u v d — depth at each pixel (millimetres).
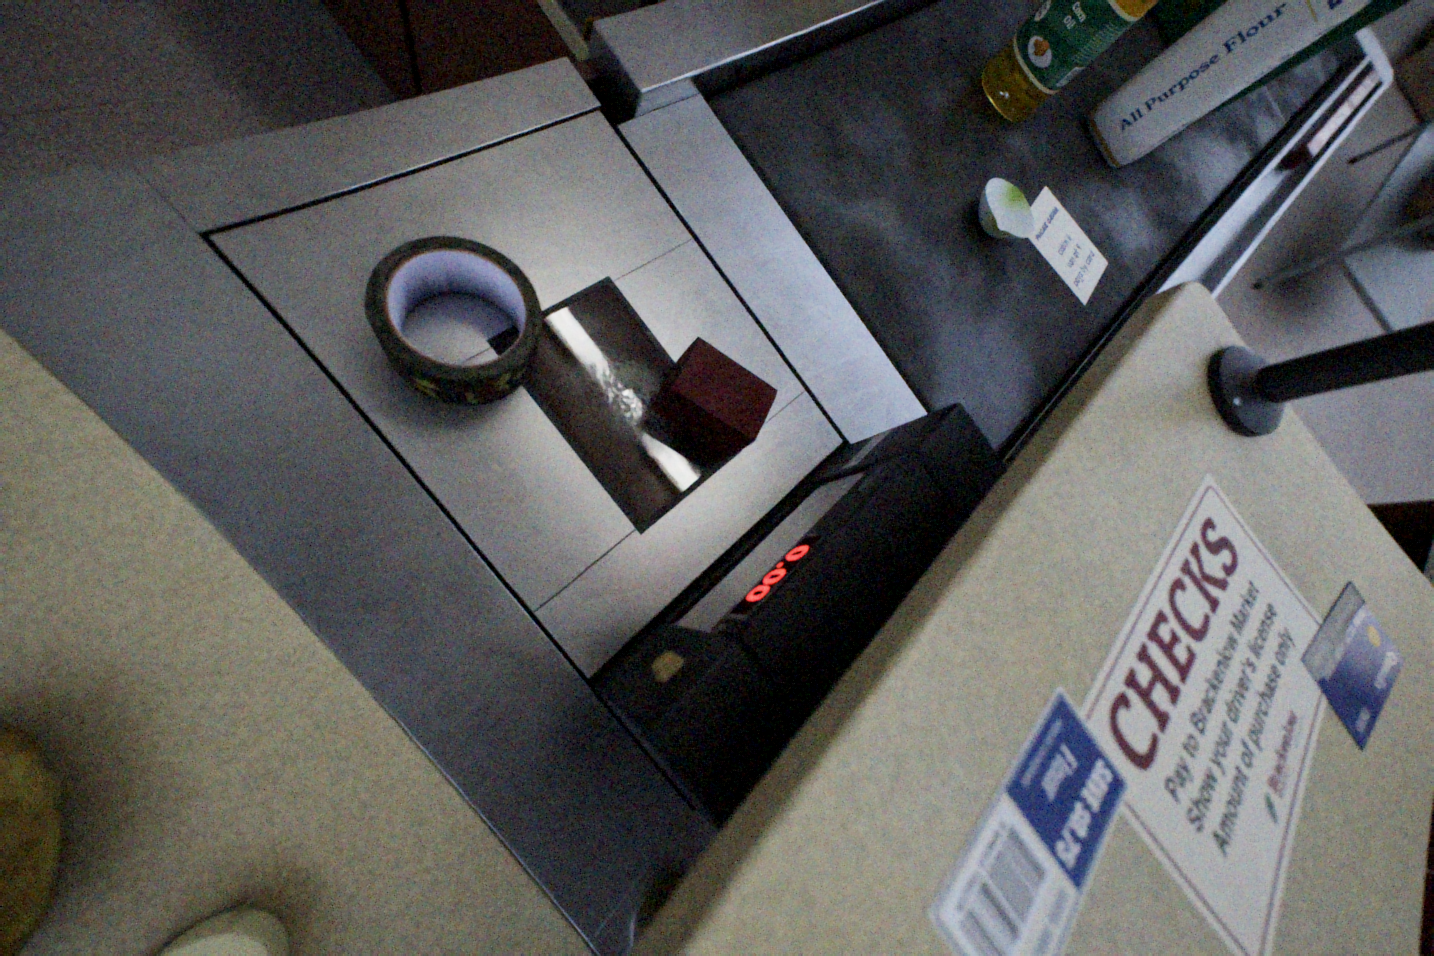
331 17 1234
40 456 282
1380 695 324
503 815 325
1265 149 1005
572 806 340
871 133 588
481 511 354
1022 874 203
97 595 279
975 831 199
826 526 323
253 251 333
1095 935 211
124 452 292
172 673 282
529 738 338
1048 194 702
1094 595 253
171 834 273
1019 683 223
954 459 353
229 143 341
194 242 323
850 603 298
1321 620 321
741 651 266
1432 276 2897
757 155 515
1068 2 594
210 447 306
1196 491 304
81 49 1051
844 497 350
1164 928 225
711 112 502
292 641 302
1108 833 224
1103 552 262
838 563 300
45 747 264
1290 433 356
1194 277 804
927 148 622
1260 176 889
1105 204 753
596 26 439
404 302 345
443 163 395
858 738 187
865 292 536
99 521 284
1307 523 340
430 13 870
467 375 319
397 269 315
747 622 273
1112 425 286
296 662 301
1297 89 1072
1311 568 331
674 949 155
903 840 186
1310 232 3182
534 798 333
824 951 168
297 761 293
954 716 206
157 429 299
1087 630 246
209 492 301
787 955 163
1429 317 3533
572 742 347
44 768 256
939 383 552
